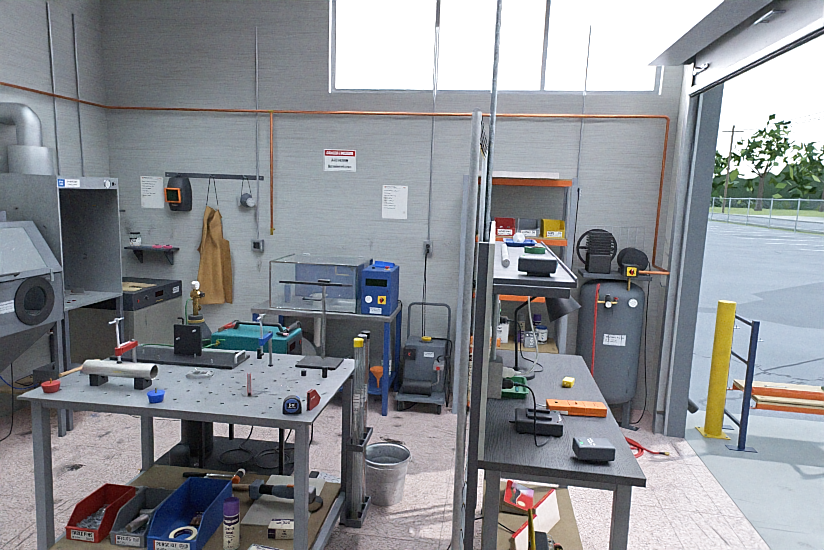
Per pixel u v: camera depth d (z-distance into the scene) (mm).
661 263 4538
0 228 3489
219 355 2856
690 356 4116
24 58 4192
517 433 1995
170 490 2644
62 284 3822
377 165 4764
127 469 3474
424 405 4632
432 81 4686
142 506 2649
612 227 4393
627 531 1778
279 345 3083
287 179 4896
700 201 3962
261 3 4722
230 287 5085
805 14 2522
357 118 4735
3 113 3959
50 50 4403
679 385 4155
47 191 3743
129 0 4884
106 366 2419
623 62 4454
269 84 4805
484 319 1727
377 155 4753
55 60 4472
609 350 4162
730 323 4131
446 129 4640
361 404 2752
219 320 5173
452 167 4675
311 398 2235
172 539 2376
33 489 3237
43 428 2344
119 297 4403
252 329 3250
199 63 4869
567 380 2492
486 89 4631
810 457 3987
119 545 2442
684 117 3955
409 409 4537
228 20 4782
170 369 2672
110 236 4368
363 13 4693
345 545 2803
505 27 4546
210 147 4958
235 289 5108
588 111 4461
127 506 2538
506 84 4603
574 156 4522
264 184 4933
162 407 2224
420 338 4738
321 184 4858
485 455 1821
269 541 2491
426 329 4898
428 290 4847
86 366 2429
